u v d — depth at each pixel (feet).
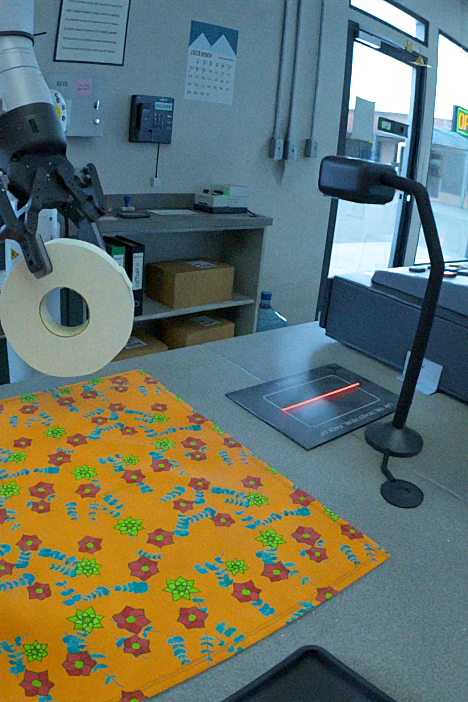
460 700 0.809
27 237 1.442
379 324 2.420
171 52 6.646
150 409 1.872
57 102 2.429
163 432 1.738
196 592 1.103
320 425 1.857
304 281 10.169
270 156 8.423
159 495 1.423
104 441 1.647
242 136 7.993
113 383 2.036
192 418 1.843
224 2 6.753
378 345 2.447
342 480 1.566
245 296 8.215
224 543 1.266
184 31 6.609
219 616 1.042
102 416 1.794
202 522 1.335
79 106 5.947
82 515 1.306
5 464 1.464
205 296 7.595
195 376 2.170
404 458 1.703
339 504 1.453
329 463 1.650
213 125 7.585
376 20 8.832
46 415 1.758
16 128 1.404
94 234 1.642
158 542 1.247
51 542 1.195
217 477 1.528
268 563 1.211
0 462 1.469
